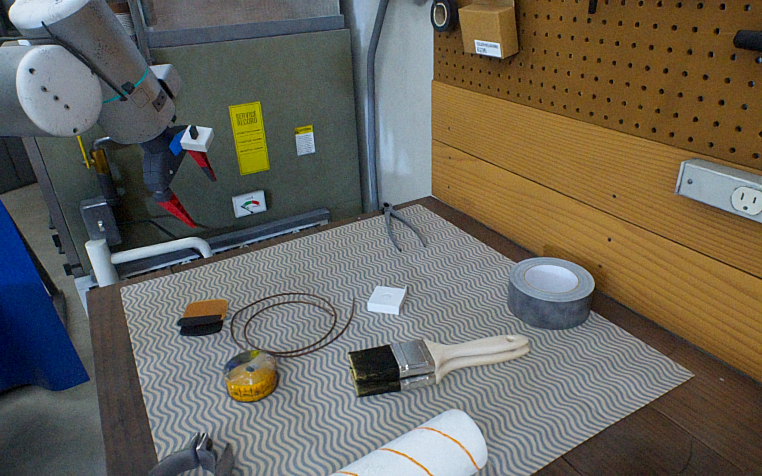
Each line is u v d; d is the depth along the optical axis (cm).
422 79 114.9
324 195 144.2
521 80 85.8
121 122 67.4
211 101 119.2
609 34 69.4
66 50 56.7
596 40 71.4
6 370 189.3
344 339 74.9
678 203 67.5
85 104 59.0
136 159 115.8
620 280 79.2
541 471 54.6
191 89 116.0
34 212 353.9
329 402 64.2
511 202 96.5
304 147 135.4
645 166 70.2
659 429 58.8
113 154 113.0
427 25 108.0
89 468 168.4
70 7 56.7
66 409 191.7
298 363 70.7
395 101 127.5
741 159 59.2
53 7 56.2
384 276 89.6
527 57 83.2
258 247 100.7
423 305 81.6
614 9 67.8
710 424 59.2
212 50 115.0
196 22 113.0
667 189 68.3
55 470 168.3
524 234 95.7
